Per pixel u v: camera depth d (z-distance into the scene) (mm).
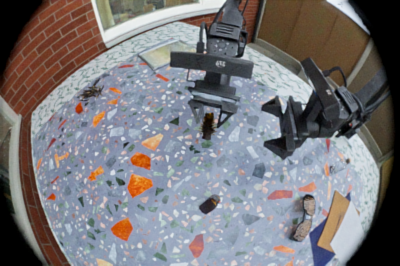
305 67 185
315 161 390
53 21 400
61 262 246
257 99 518
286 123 242
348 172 353
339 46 1211
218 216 324
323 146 419
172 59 203
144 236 291
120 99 512
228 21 264
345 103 155
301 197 334
